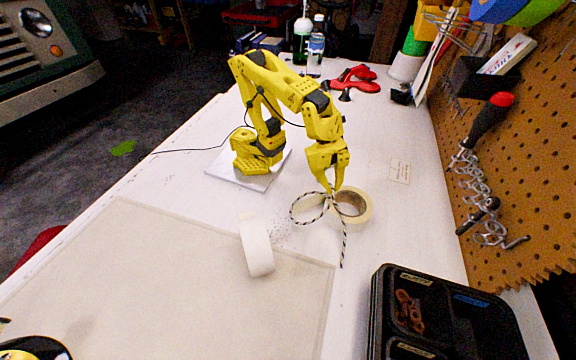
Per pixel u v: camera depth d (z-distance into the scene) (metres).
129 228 0.417
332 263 0.375
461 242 0.395
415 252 0.389
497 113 0.356
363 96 0.779
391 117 0.687
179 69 3.180
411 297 0.299
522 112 0.333
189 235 0.408
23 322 0.314
